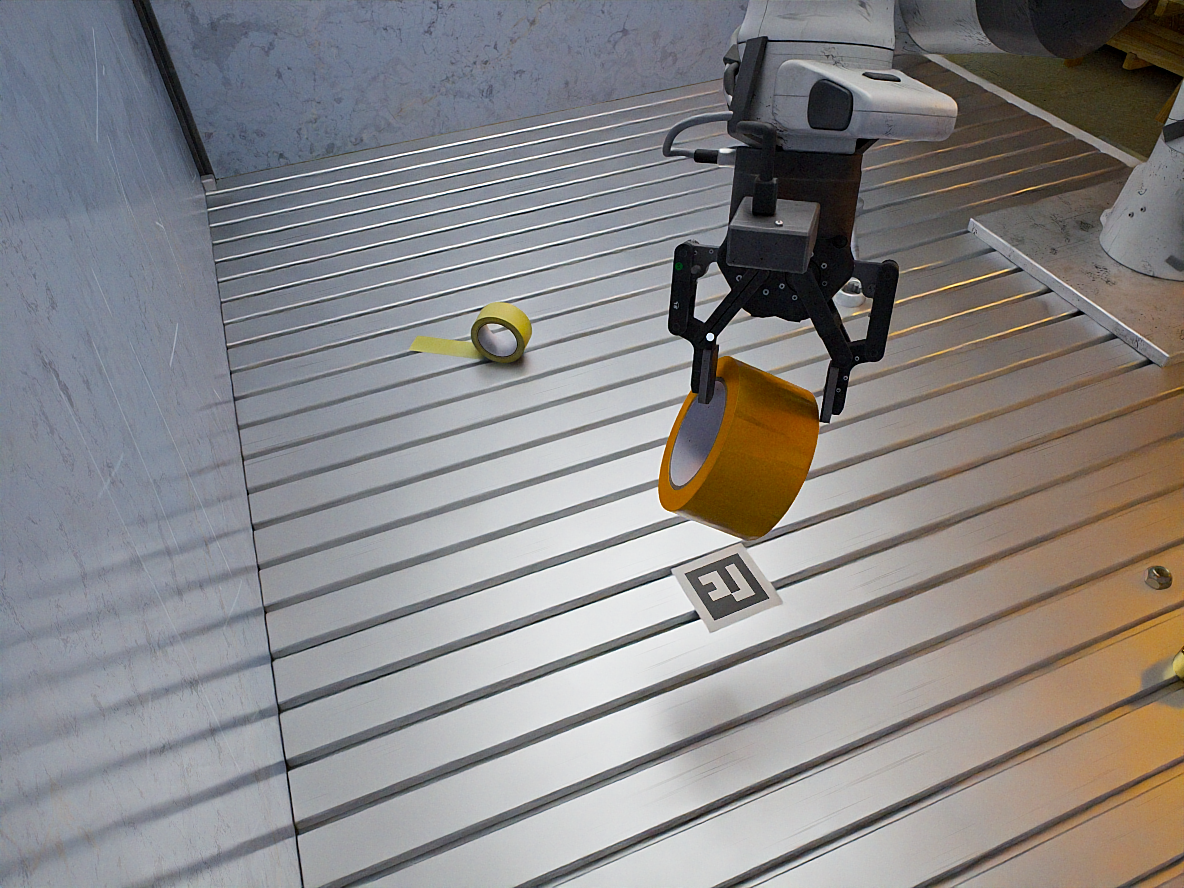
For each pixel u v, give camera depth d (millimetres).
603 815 609
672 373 958
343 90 1319
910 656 706
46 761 283
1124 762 624
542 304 1062
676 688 679
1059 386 920
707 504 544
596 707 670
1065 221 1125
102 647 360
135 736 366
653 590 747
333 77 1302
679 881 576
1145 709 653
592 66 1444
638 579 759
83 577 362
